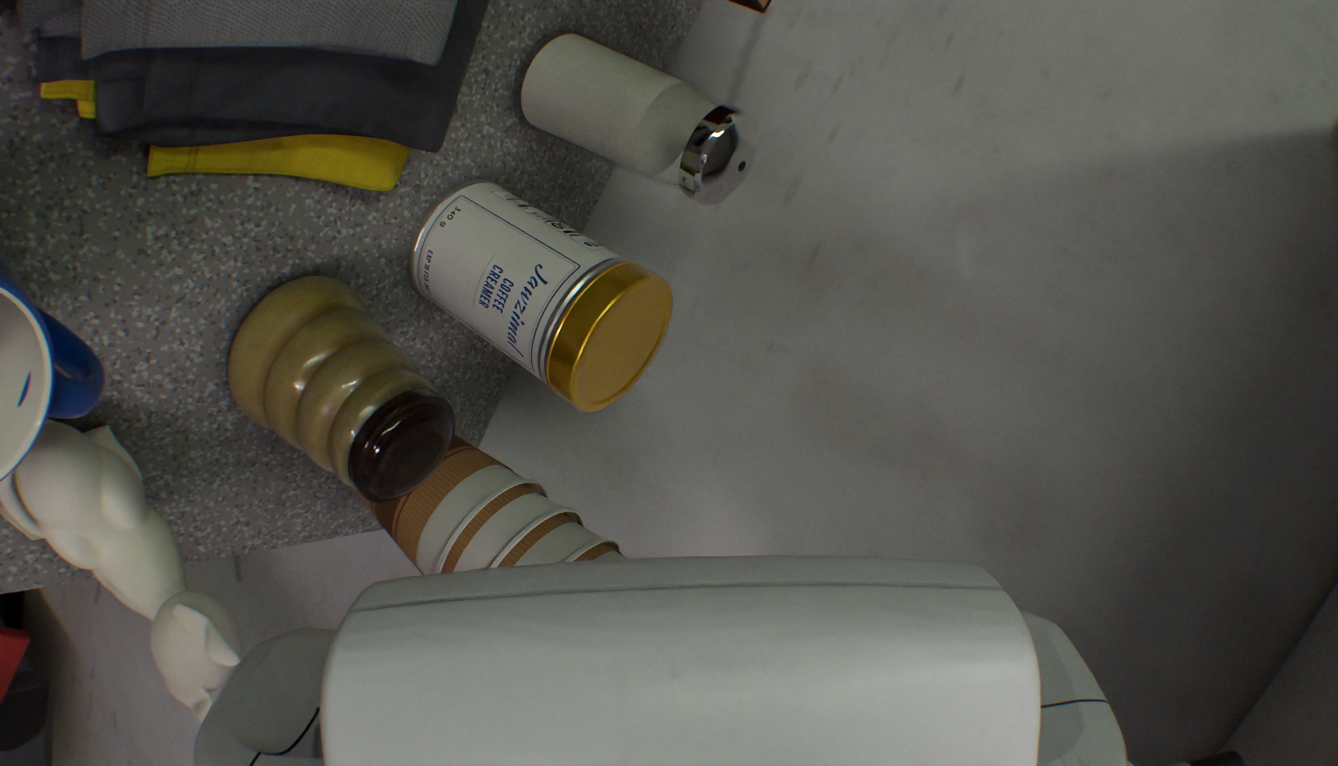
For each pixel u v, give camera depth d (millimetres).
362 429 347
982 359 491
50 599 1078
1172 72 427
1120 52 442
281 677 166
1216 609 422
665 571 72
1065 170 463
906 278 511
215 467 405
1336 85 375
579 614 66
